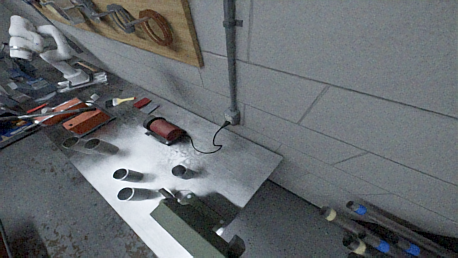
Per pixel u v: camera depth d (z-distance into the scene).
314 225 1.254
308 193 1.096
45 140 2.009
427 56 0.213
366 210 0.559
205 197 0.660
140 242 1.263
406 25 0.200
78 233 1.333
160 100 1.072
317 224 1.256
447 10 0.174
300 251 1.161
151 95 1.113
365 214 0.556
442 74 0.219
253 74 0.426
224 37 0.377
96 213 1.422
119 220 1.373
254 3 0.278
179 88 0.804
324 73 0.313
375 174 0.493
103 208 1.445
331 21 0.239
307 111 0.429
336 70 0.295
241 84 0.492
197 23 0.387
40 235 1.343
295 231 1.238
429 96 0.249
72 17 0.630
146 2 0.397
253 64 0.396
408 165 0.389
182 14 0.364
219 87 0.580
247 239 1.227
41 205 1.500
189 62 0.517
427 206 0.481
